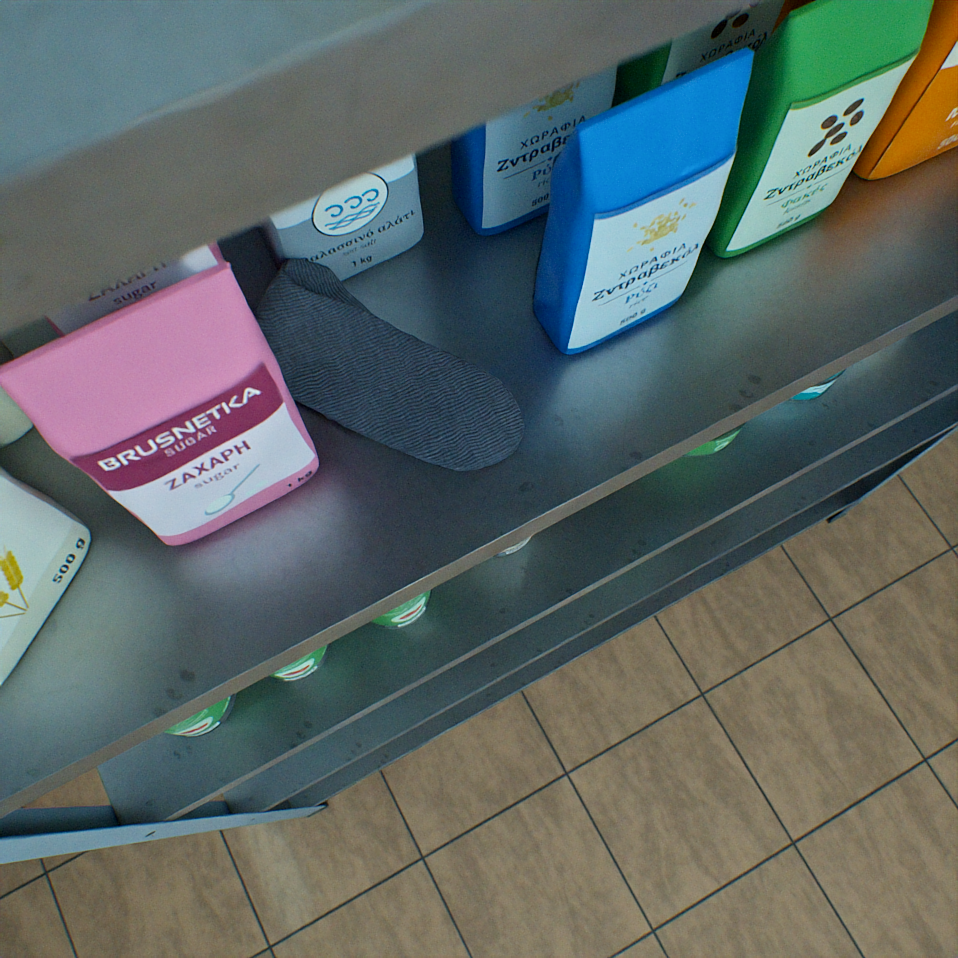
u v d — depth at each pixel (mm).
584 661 1732
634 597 1225
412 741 1547
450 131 170
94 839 664
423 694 1181
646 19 171
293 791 1141
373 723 1169
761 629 1755
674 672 1727
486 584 843
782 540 1668
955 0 442
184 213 154
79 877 1602
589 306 467
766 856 1622
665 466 882
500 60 160
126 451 370
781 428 896
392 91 154
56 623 468
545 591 841
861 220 552
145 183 144
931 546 1812
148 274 447
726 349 522
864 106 452
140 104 133
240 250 541
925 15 422
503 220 533
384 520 487
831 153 477
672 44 485
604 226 406
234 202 158
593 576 846
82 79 134
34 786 447
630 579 1233
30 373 336
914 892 1605
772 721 1699
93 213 144
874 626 1759
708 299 533
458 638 826
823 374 538
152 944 1568
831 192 527
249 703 806
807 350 523
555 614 1217
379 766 1533
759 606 1770
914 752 1683
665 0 169
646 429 506
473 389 510
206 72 135
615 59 177
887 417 901
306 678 813
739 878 1611
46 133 131
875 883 1609
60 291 155
